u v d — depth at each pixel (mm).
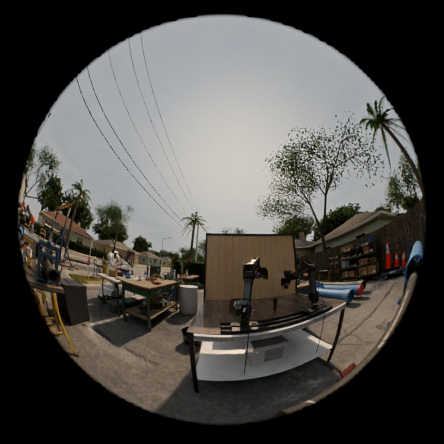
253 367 553
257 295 1506
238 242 1786
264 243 1786
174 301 2931
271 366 518
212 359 714
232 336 548
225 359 719
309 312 640
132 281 1728
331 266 4316
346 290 1602
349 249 3211
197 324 702
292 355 595
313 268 829
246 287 812
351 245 3236
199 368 551
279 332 542
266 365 550
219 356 773
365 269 2180
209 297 1491
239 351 860
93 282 2167
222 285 1559
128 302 1846
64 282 542
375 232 2200
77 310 536
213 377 439
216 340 534
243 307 725
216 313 970
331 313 550
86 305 780
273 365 526
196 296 2698
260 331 579
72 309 444
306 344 695
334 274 4331
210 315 911
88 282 1938
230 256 1710
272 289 1534
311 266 831
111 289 1865
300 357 515
